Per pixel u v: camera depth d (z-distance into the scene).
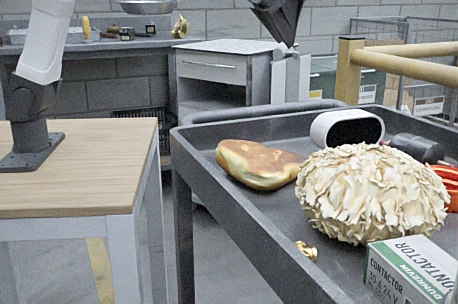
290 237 0.594
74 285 1.844
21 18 2.555
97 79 2.822
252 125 0.924
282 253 0.470
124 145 0.902
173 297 1.769
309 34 3.282
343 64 1.231
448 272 0.434
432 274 0.431
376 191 0.524
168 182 2.817
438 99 3.119
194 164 0.724
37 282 1.864
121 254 0.682
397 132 0.977
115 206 0.654
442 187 0.569
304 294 0.438
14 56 2.122
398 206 0.520
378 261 0.466
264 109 1.021
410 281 0.422
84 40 2.190
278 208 0.672
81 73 2.774
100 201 0.665
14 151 0.835
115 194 0.688
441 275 0.430
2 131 0.995
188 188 0.876
